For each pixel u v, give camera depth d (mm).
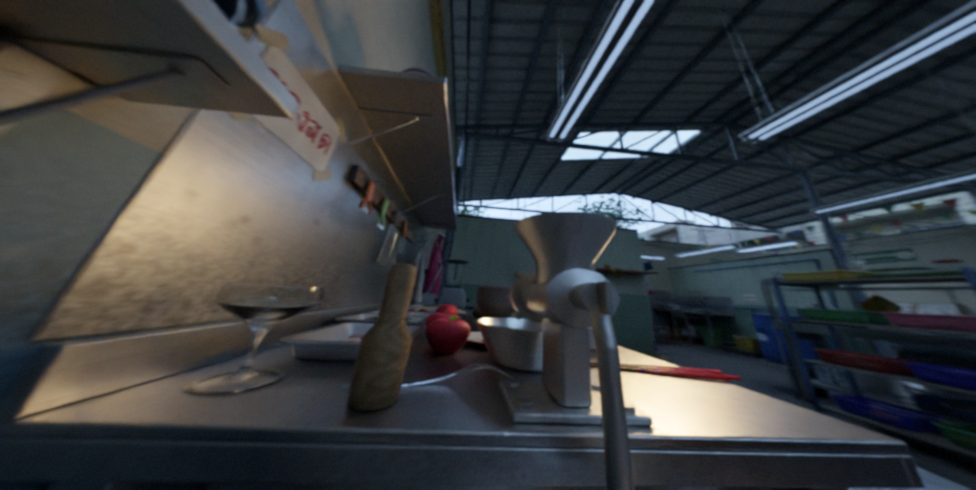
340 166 573
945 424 1420
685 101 4085
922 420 1495
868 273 1830
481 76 3107
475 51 2880
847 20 2940
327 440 182
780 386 2632
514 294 352
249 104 213
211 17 153
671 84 3608
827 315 1882
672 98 3955
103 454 168
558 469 188
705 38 2984
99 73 186
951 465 1361
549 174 6049
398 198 1043
